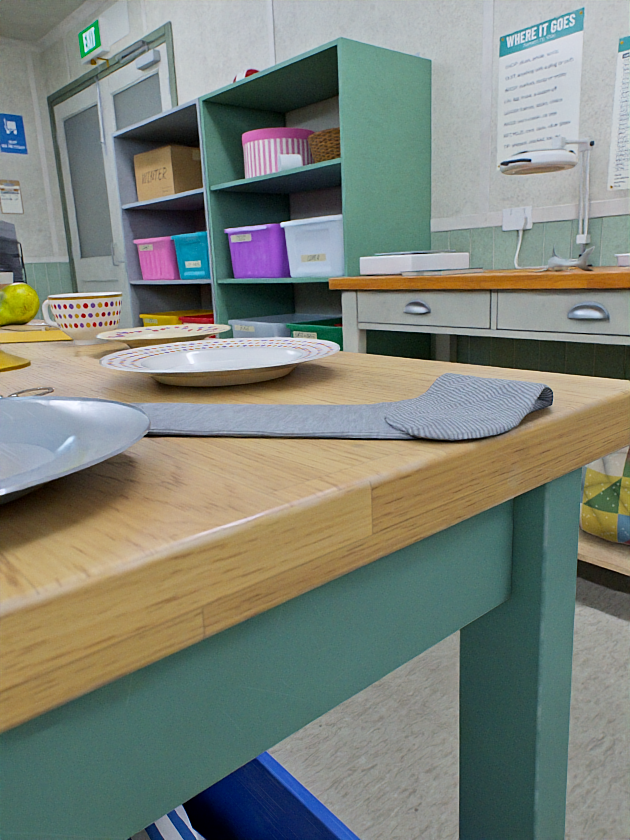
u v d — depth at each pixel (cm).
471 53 229.9
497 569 43.7
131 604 19.9
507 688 47.4
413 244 250.9
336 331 244.1
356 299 215.1
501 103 224.5
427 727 135.5
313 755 129.2
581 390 41.2
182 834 74.2
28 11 438.8
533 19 211.4
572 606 46.5
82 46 440.5
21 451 30.6
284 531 23.5
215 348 58.6
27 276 521.1
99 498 25.2
